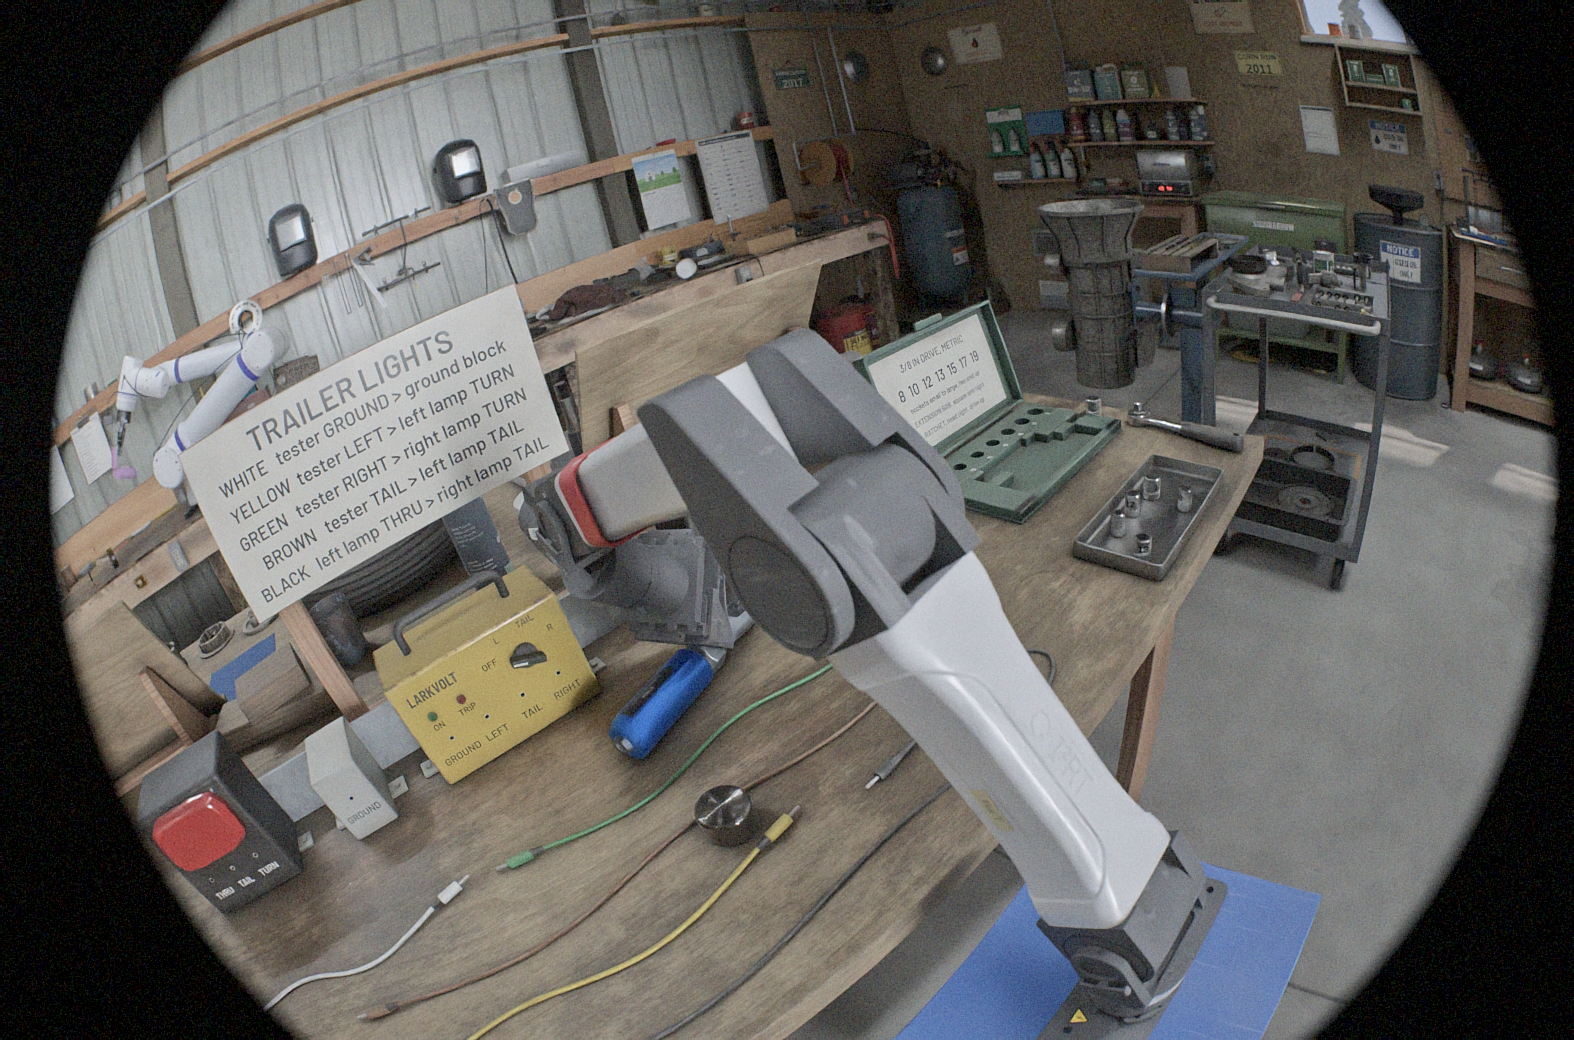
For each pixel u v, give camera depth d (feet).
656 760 1.876
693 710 2.049
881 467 0.944
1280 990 0.845
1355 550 4.654
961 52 13.067
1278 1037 2.000
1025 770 0.850
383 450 1.976
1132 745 3.561
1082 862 0.834
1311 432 6.810
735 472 0.849
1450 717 3.264
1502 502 4.921
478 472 2.230
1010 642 0.925
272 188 7.292
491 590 2.106
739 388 1.039
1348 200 8.380
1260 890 1.112
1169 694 4.857
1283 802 3.528
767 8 12.352
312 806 1.757
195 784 1.225
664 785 1.765
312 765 1.604
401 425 2.005
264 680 2.146
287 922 1.281
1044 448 3.054
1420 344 7.198
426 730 1.785
